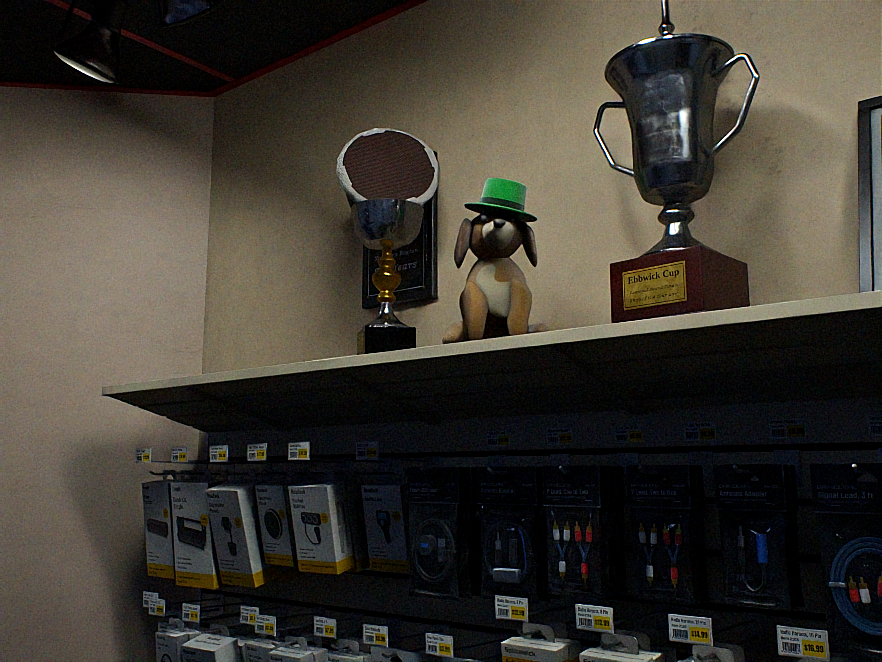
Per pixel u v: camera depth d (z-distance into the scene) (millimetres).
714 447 1286
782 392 1181
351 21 1901
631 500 1177
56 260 2147
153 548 1835
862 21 1239
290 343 1941
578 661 1225
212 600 1964
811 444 1200
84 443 2079
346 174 1549
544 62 1592
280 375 1499
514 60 1638
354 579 1694
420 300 1708
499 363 1260
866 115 1193
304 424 1816
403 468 1563
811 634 943
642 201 1424
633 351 1131
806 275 1240
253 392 1642
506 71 1647
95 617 2014
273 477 1888
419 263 1697
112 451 2083
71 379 2101
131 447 2090
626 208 1441
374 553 1503
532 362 1234
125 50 2032
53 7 1848
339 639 1532
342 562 1499
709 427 1281
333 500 1496
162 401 1833
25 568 2015
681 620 1036
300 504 1525
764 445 1240
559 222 1523
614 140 1474
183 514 1752
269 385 1577
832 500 998
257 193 2094
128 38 1977
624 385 1260
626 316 1172
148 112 2240
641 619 1309
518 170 1597
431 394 1462
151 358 2132
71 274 2145
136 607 2028
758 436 1234
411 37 1825
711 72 1195
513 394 1388
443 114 1736
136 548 2051
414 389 1451
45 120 2205
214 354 2117
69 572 2025
